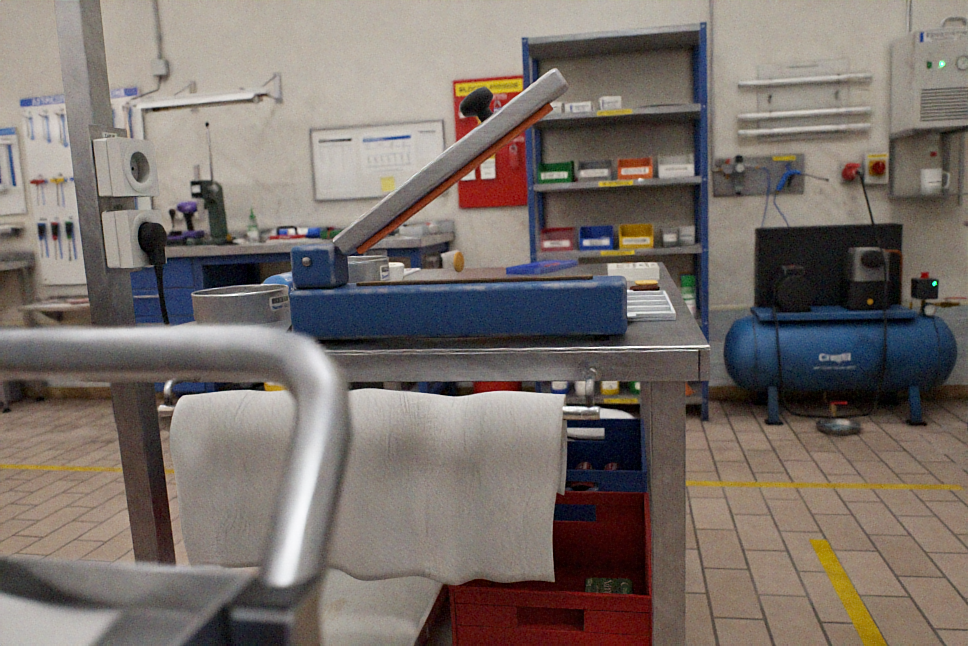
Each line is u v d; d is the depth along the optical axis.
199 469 0.865
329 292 0.933
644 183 3.330
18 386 4.506
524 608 1.356
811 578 1.979
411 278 1.846
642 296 1.201
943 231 3.475
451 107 3.810
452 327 0.909
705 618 1.818
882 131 3.456
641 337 0.894
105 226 0.941
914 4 3.345
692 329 0.932
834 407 3.283
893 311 3.240
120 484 2.964
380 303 0.921
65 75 0.932
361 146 3.917
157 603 0.288
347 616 1.370
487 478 0.817
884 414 3.403
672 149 3.644
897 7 3.360
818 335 3.285
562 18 3.640
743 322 3.424
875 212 3.518
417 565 0.841
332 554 0.865
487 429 0.800
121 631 0.277
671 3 3.537
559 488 0.847
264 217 4.095
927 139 3.425
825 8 3.417
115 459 3.287
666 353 0.834
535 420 0.784
